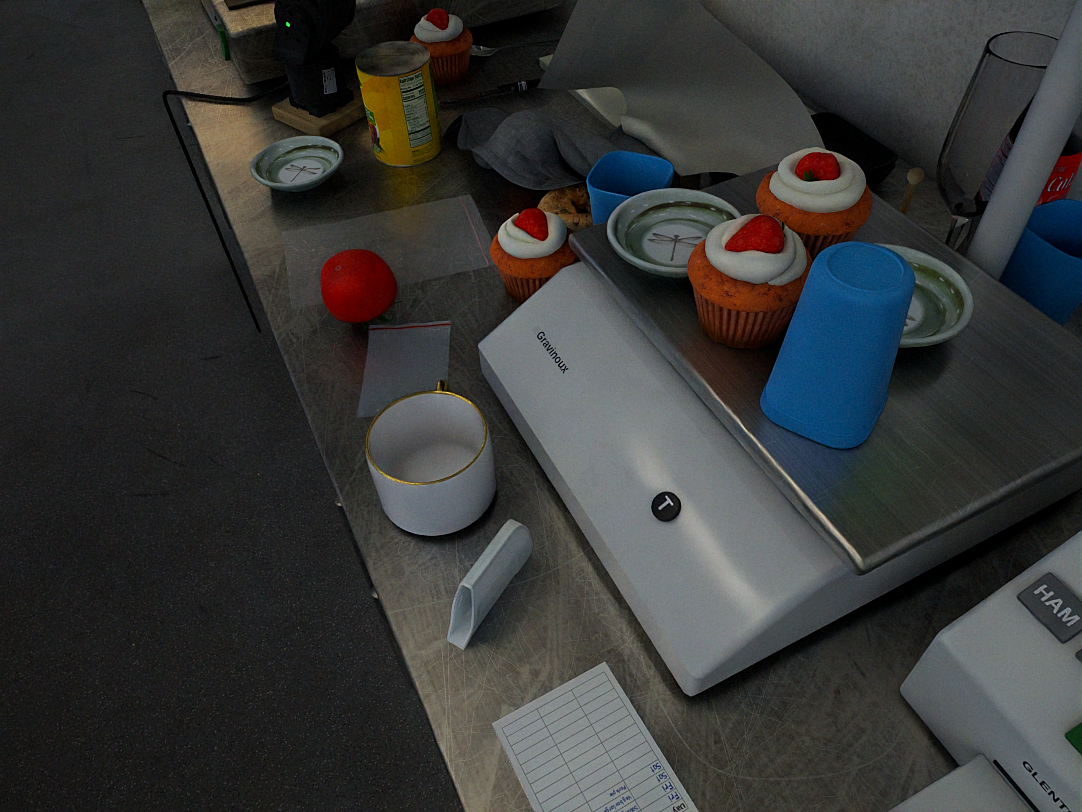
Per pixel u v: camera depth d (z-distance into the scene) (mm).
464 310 701
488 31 1077
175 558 1611
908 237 574
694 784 434
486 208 803
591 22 770
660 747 448
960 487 429
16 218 2448
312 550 1610
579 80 869
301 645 1475
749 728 453
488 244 763
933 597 501
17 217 2452
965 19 713
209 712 1398
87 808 1301
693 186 806
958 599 500
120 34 3322
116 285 2208
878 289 388
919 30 760
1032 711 375
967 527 470
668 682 472
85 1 3576
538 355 578
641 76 859
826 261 404
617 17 758
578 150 784
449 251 758
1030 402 467
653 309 535
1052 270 578
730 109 809
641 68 835
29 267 2280
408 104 811
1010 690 382
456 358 661
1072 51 458
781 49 938
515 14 1066
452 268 741
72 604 1552
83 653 1483
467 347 670
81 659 1475
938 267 518
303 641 1480
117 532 1660
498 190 823
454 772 444
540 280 672
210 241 2326
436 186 833
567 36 791
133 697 1422
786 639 456
